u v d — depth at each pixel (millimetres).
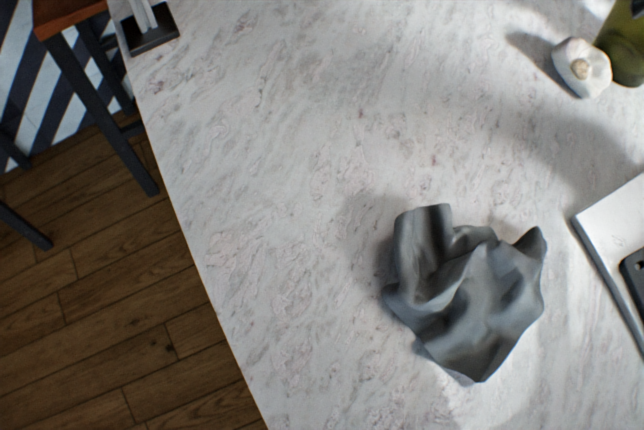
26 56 1193
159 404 1248
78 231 1436
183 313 1343
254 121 491
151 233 1430
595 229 431
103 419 1228
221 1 557
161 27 529
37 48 1194
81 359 1290
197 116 495
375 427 385
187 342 1312
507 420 382
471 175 466
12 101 1294
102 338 1314
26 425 1210
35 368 1276
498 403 388
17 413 1222
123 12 558
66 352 1297
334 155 476
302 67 515
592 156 473
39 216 1457
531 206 454
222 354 1300
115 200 1472
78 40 1257
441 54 521
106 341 1311
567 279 426
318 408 392
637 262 414
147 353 1300
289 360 407
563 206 453
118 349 1303
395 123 488
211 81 511
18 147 1439
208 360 1294
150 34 526
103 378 1272
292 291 428
